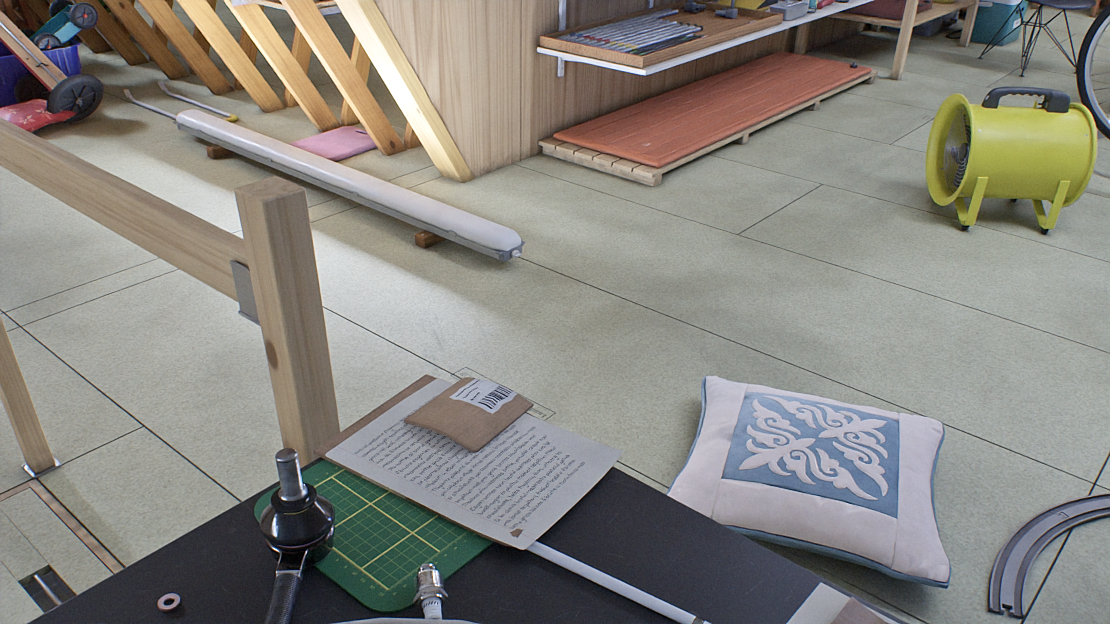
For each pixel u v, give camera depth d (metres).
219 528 0.691
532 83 3.352
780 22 3.632
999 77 4.592
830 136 3.739
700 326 2.375
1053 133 2.755
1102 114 3.216
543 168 3.397
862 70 4.350
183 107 3.995
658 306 2.469
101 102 4.054
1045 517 1.737
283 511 0.627
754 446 1.729
